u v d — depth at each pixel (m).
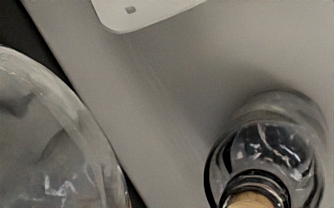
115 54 0.281
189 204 0.279
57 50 0.291
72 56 0.289
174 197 0.281
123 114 0.284
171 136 0.277
